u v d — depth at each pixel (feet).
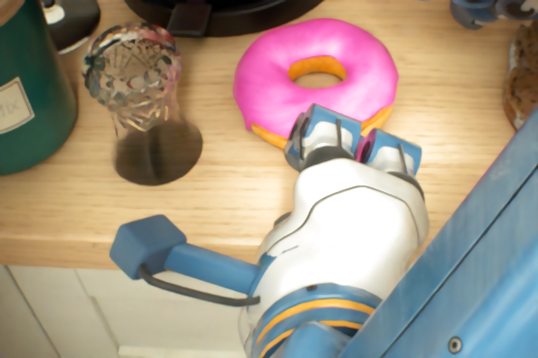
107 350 2.414
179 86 2.171
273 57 2.029
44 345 2.450
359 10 2.264
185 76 2.188
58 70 2.008
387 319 0.877
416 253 1.868
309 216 1.267
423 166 1.966
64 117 2.060
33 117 1.968
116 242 1.255
